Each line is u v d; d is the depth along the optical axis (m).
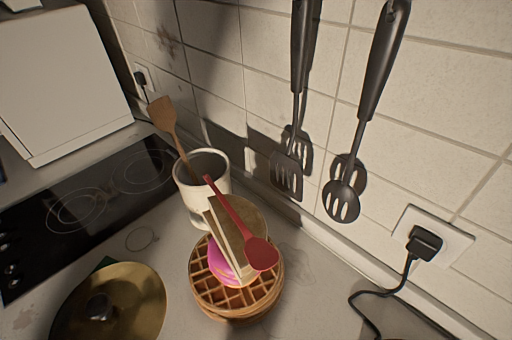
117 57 0.989
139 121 1.012
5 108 0.714
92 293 0.443
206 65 0.590
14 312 0.528
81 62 0.788
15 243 0.639
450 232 0.357
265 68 0.464
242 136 0.635
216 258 0.423
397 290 0.478
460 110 0.285
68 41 0.743
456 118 0.292
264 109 0.523
